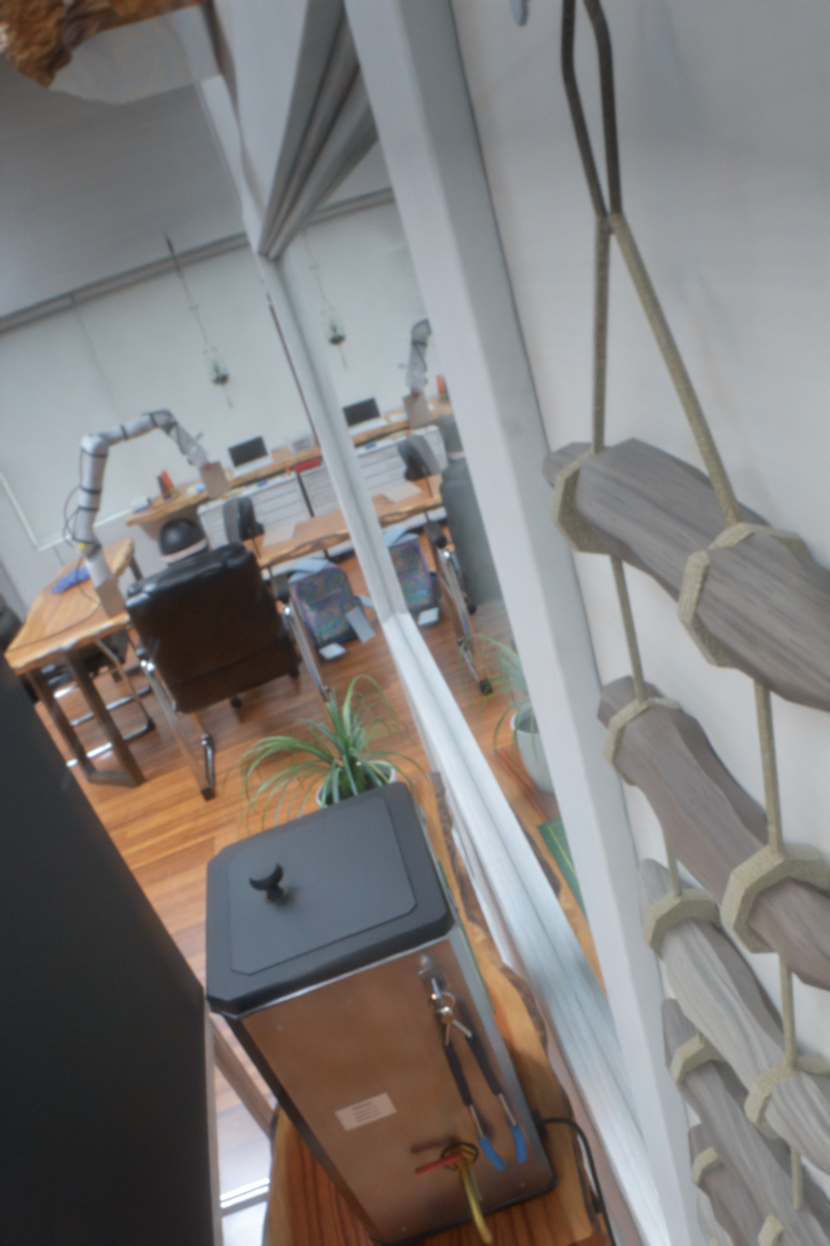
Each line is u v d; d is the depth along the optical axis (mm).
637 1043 454
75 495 5494
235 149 1212
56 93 4147
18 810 1104
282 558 3674
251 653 3502
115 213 4505
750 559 126
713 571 130
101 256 4613
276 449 5716
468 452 298
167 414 3378
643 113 122
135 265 4691
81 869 1265
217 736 4302
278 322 1786
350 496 1953
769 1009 261
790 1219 261
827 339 106
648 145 125
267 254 1585
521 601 314
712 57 101
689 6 102
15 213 4381
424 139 192
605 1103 1020
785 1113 213
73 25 706
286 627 3519
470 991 956
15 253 4487
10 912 1000
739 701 194
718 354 135
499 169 190
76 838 1281
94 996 1170
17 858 1061
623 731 227
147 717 4532
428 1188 1139
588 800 340
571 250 172
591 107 136
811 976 163
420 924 887
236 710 4471
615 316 166
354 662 4533
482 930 1621
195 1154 1337
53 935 1101
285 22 307
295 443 5427
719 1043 245
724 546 131
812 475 126
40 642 3705
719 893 188
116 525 5644
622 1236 1887
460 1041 996
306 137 458
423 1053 992
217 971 910
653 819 313
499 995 1493
